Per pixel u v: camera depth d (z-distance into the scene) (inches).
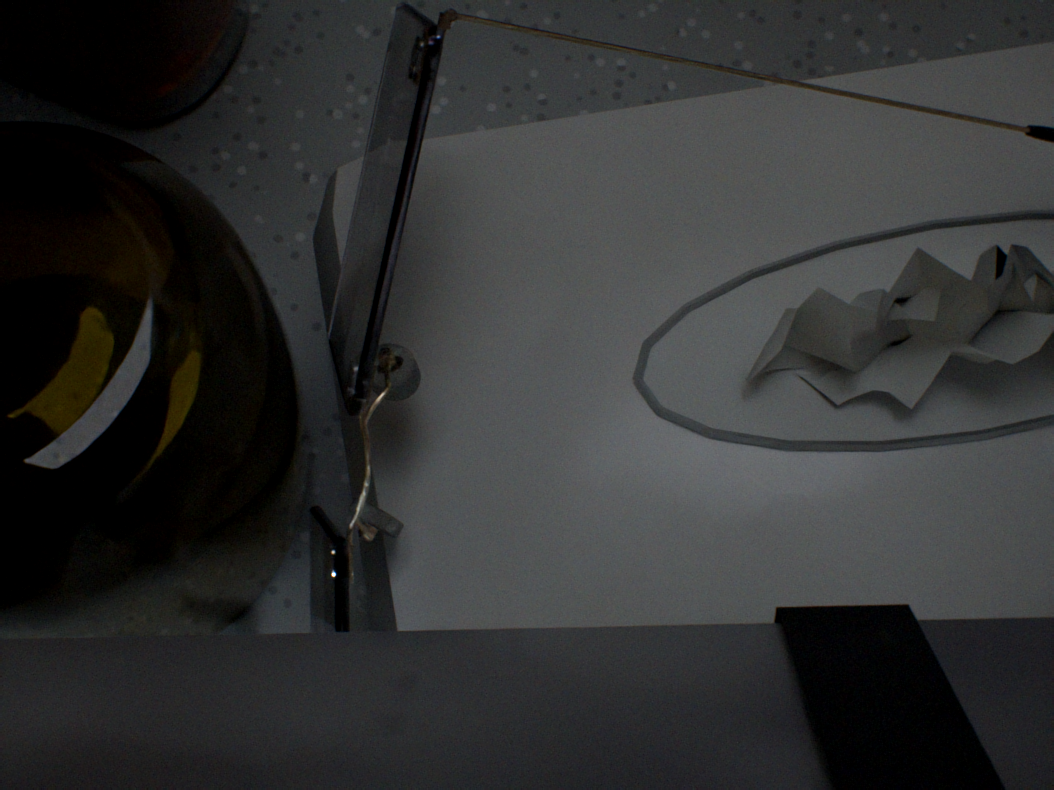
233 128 15.23
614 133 12.99
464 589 12.12
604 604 12.10
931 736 4.56
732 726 4.74
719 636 5.35
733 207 12.77
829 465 12.33
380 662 5.23
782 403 12.42
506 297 12.61
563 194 12.79
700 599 12.11
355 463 12.75
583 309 12.59
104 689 5.10
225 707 4.95
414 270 12.65
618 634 5.38
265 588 14.31
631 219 12.74
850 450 12.33
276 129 15.23
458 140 13.03
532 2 15.51
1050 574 12.21
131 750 4.71
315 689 5.05
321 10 15.49
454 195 12.78
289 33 15.44
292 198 15.08
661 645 5.29
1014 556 12.18
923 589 12.17
